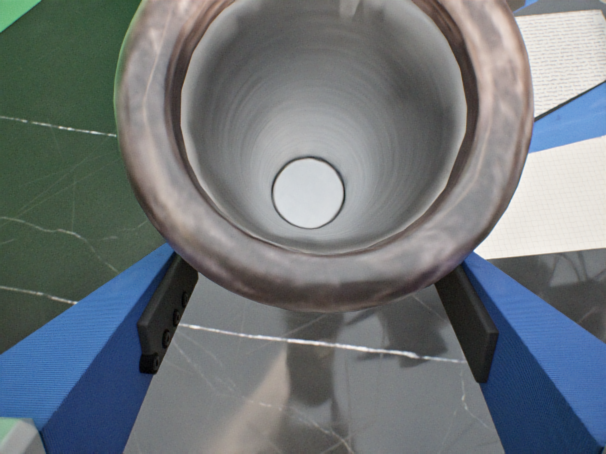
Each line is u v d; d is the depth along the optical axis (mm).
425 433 348
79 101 478
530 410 63
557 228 411
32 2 529
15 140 460
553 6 519
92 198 432
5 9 509
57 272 404
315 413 355
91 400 61
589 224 412
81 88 485
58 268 406
